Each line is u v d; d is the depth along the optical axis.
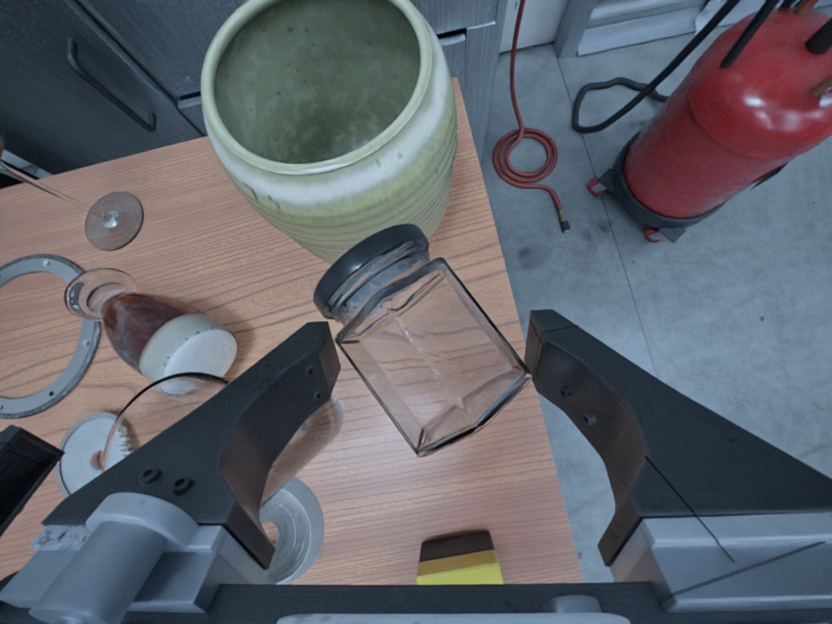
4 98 0.488
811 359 0.954
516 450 0.304
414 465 0.308
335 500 0.308
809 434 0.923
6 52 0.431
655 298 1.016
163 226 0.369
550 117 1.142
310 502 0.303
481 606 0.055
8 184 0.729
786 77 0.577
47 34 0.422
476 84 0.652
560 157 1.115
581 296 1.034
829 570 0.051
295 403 0.110
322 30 0.243
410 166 0.193
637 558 0.060
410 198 0.214
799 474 0.061
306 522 0.294
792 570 0.051
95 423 0.329
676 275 1.023
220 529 0.062
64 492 0.318
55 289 0.367
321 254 0.274
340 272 0.116
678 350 0.986
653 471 0.065
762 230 1.026
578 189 1.091
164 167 0.382
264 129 0.273
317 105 0.299
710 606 0.050
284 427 0.105
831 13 1.131
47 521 0.064
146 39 0.468
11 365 0.356
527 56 1.188
